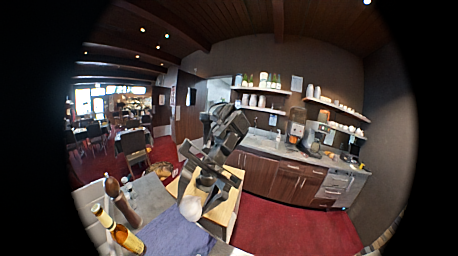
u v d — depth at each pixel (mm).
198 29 1168
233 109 238
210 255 141
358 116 675
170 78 2767
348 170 637
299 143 1447
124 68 1341
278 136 1507
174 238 148
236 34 1408
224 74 1787
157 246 93
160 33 906
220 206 393
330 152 1113
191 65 2160
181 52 1920
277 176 1111
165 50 1580
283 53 1245
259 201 1247
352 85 761
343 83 861
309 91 1086
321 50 907
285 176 1064
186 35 1065
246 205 1160
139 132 871
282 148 1207
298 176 989
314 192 909
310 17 539
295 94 1340
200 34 1328
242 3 648
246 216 979
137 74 2309
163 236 134
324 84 1061
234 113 199
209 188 488
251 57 1499
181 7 539
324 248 344
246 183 1334
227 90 4872
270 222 888
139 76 2462
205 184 493
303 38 991
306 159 913
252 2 614
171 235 152
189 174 115
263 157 1157
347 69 738
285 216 954
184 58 2256
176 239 149
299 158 945
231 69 1714
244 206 1139
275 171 1111
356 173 578
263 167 1171
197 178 542
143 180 295
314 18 517
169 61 1931
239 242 634
